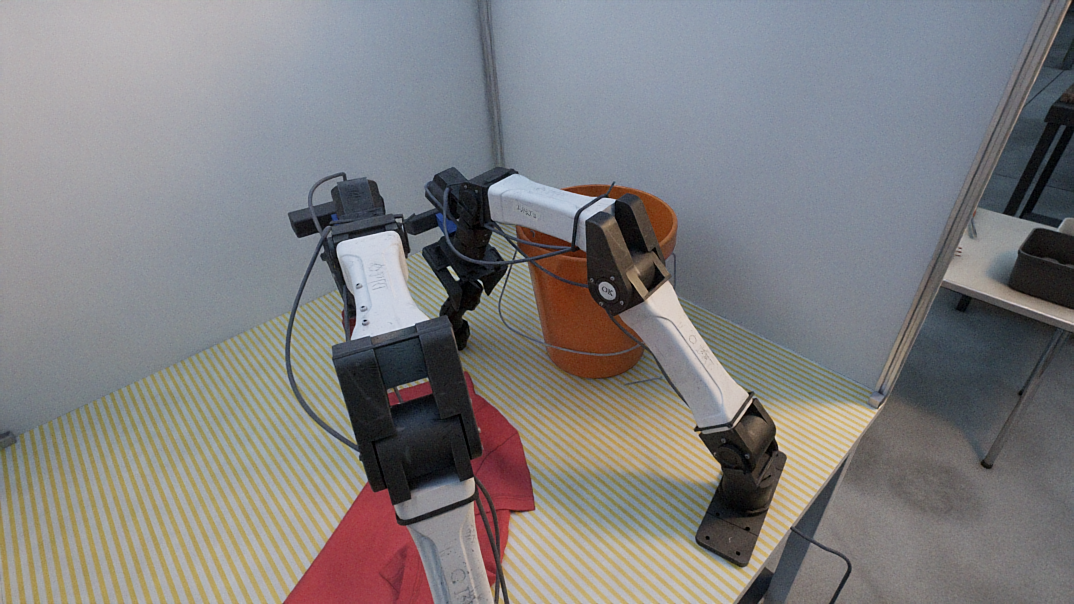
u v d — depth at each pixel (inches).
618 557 28.26
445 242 37.07
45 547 30.44
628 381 38.35
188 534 30.61
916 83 27.42
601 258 26.29
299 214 28.84
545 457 33.53
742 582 26.92
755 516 29.25
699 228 41.39
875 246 32.36
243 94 38.19
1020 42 23.99
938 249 29.23
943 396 80.33
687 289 45.01
